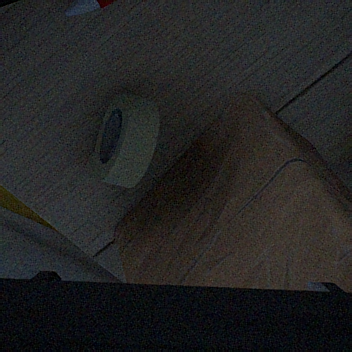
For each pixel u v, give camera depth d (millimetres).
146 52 385
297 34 402
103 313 106
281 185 337
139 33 378
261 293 119
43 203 425
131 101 363
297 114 434
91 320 103
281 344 99
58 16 362
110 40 376
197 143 419
